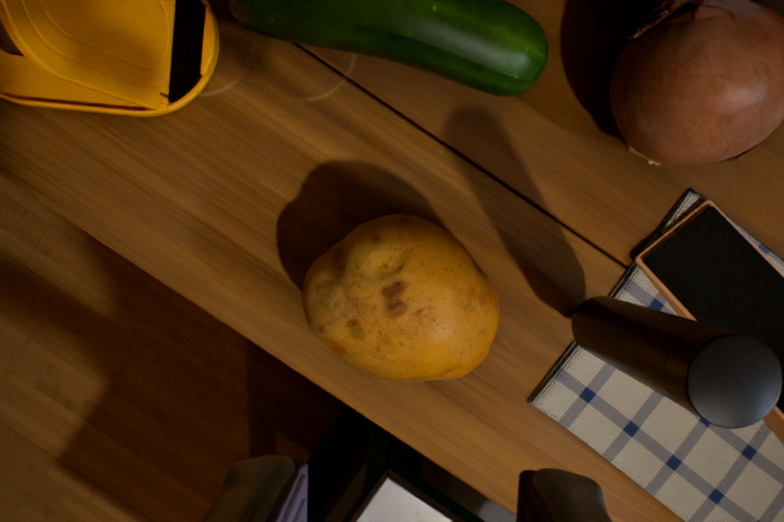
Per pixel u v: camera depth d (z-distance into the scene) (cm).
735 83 24.4
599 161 31.8
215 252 32.1
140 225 32.1
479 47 27.5
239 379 123.6
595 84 31.6
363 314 25.4
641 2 31.3
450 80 31.6
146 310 123.0
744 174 31.8
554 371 32.3
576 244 32.0
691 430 32.3
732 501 32.5
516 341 32.3
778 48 24.5
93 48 26.2
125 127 31.8
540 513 9.8
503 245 32.0
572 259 32.1
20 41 22.9
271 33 28.9
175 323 123.1
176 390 123.8
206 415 124.1
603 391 32.2
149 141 31.8
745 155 31.7
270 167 31.9
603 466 32.7
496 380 32.4
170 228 32.1
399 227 26.4
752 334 30.0
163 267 32.2
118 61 27.6
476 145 31.8
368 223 27.1
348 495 99.2
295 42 29.6
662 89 25.5
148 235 32.1
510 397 32.5
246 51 31.6
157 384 123.8
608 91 31.6
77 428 124.3
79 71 25.6
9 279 122.7
